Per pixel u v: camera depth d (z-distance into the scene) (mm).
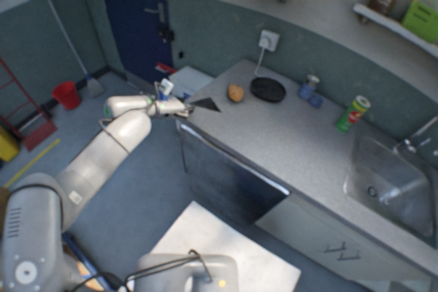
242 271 540
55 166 1413
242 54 1032
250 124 729
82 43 1757
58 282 157
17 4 974
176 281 255
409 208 690
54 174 1367
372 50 620
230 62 1122
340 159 674
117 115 426
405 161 709
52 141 1560
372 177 839
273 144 682
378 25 544
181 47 1267
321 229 749
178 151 1670
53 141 1561
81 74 1963
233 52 1057
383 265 640
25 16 1091
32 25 1190
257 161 631
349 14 585
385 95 698
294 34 783
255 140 684
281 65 939
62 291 165
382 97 713
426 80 539
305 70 876
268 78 905
